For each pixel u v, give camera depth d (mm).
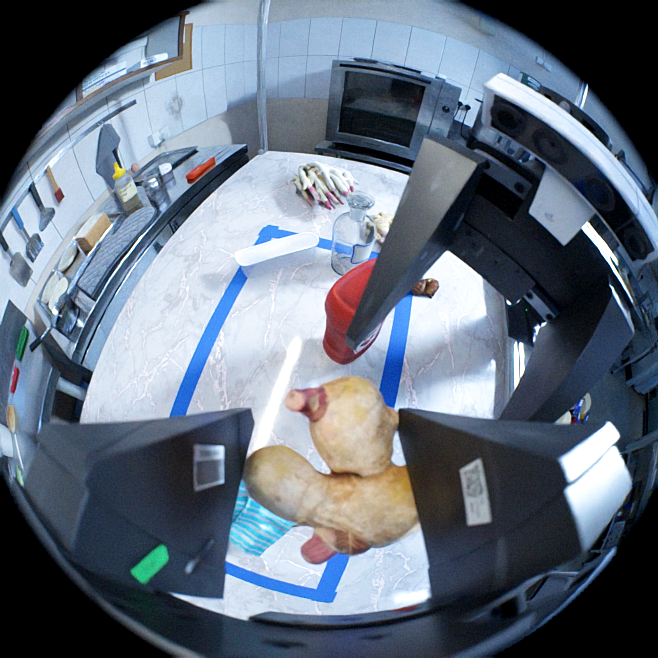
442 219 75
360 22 387
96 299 355
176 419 60
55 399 494
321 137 1428
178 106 606
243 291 401
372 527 71
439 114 677
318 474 90
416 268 95
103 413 278
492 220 94
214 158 588
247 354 355
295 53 716
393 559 234
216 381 333
